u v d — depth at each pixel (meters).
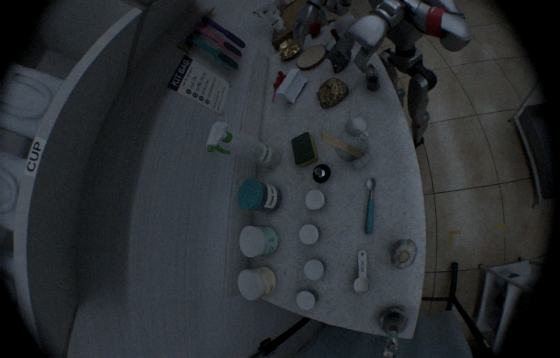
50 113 0.071
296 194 0.489
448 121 0.752
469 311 0.367
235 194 0.543
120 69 0.215
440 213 0.723
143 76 0.336
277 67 0.741
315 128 0.499
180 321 0.325
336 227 0.383
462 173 0.653
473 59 0.538
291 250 0.450
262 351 0.361
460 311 0.314
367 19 0.221
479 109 0.561
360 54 0.277
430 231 0.743
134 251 0.291
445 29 0.135
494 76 0.416
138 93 0.329
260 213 0.568
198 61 0.485
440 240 0.680
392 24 0.203
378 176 0.342
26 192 0.050
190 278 0.387
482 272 0.403
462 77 0.644
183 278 0.371
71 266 0.153
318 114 0.504
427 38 0.844
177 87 0.422
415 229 0.258
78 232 0.195
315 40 0.604
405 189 0.293
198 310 0.376
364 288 0.286
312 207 0.405
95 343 0.132
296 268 0.423
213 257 0.459
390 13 0.187
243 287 0.424
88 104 0.146
